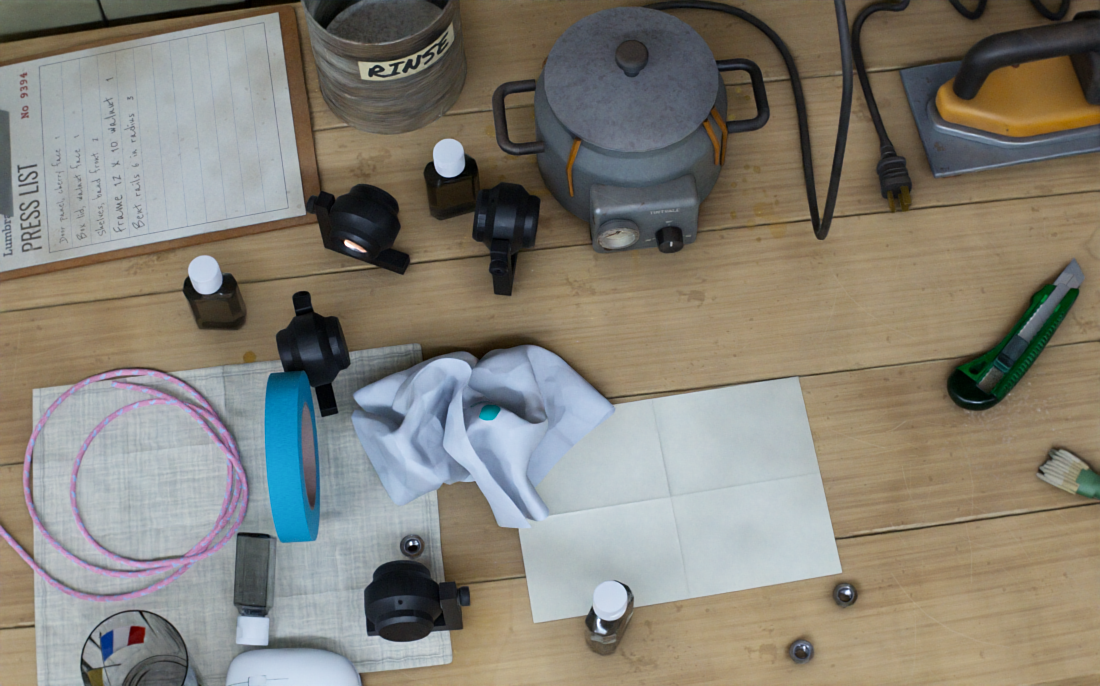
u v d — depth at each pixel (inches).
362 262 63.50
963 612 57.82
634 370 61.60
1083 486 58.93
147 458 60.54
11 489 60.21
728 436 60.51
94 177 64.93
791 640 57.59
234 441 60.46
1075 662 56.99
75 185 64.82
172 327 62.61
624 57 59.59
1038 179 64.39
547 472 59.99
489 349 62.02
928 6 67.58
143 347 62.31
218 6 69.80
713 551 58.86
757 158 64.92
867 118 65.55
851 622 57.79
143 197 64.53
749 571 58.55
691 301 62.62
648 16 61.84
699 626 57.86
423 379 57.77
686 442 60.45
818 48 66.84
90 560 59.05
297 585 58.61
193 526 59.51
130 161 65.17
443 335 62.27
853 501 59.50
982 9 67.21
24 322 62.81
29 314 62.94
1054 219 63.71
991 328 61.98
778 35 67.10
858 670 57.12
